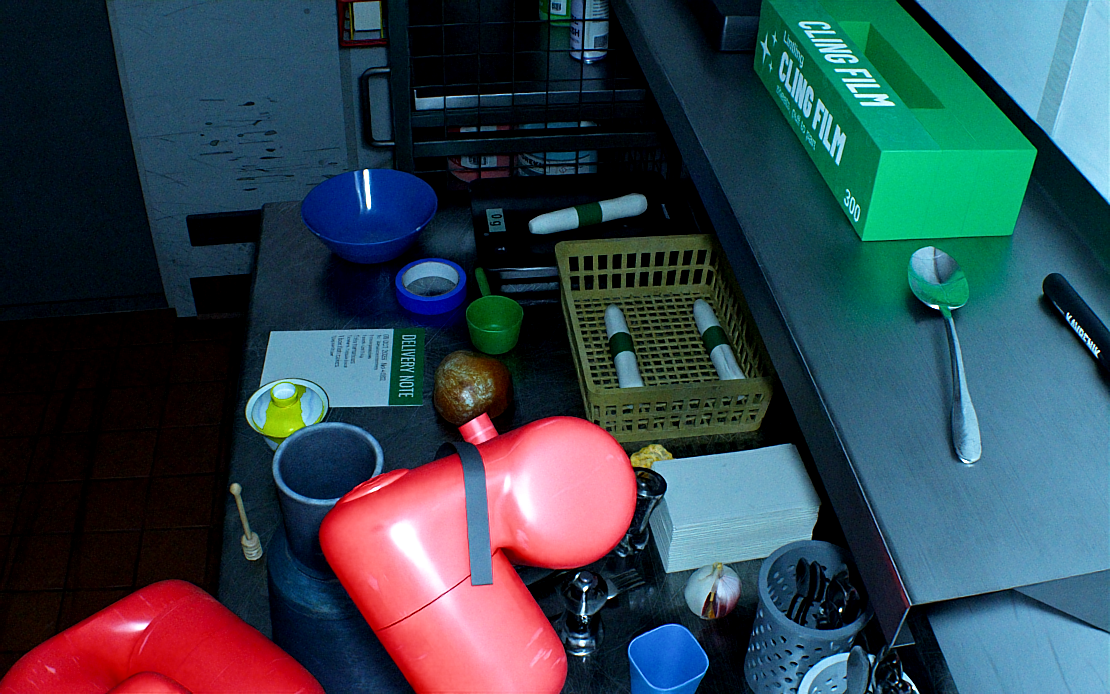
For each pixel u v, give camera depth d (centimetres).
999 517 51.9
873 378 59.9
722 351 136.5
